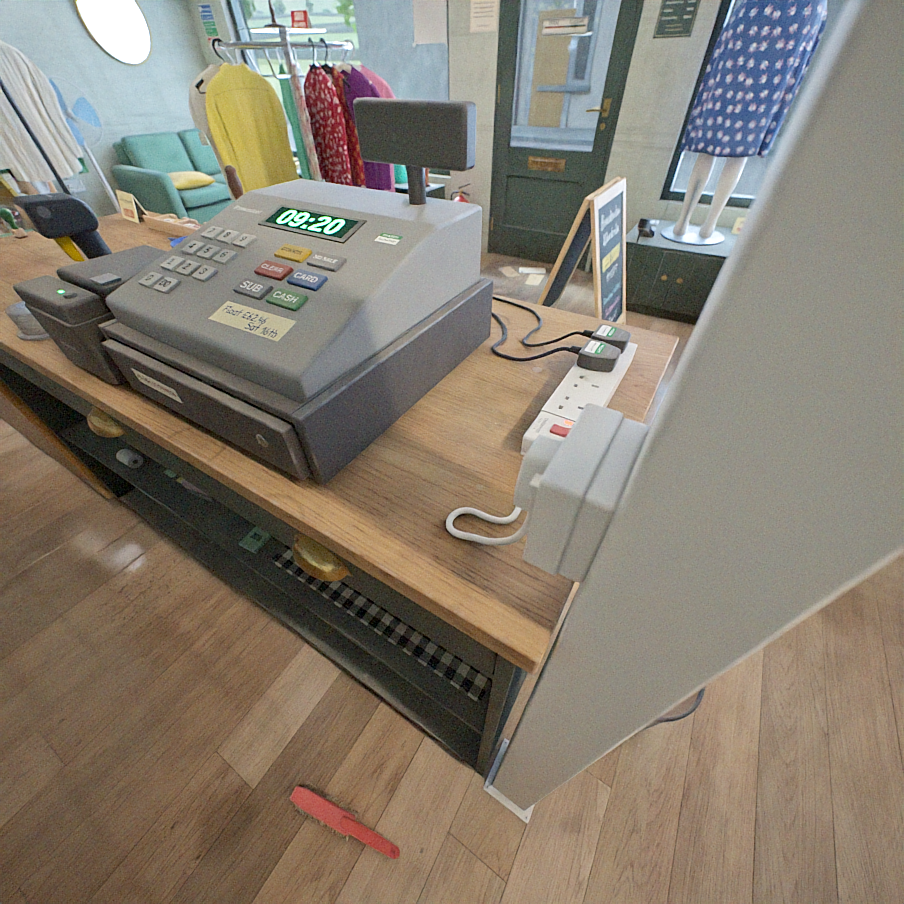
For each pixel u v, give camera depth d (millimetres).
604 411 263
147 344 464
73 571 1422
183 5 3840
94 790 996
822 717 1088
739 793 978
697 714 1093
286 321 403
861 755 1031
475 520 403
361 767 1017
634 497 189
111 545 1497
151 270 501
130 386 578
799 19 1853
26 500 1657
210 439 495
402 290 440
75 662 1207
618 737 376
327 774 1009
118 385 580
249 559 951
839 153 94
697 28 2302
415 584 354
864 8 82
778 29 1887
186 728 1083
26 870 903
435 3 2931
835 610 1296
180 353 449
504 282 3251
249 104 2541
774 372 128
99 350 537
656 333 675
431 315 514
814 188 100
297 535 519
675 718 841
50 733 1081
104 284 524
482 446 481
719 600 201
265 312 417
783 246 109
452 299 541
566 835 927
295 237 488
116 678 1173
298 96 2362
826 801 968
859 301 108
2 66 2454
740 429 144
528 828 935
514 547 380
